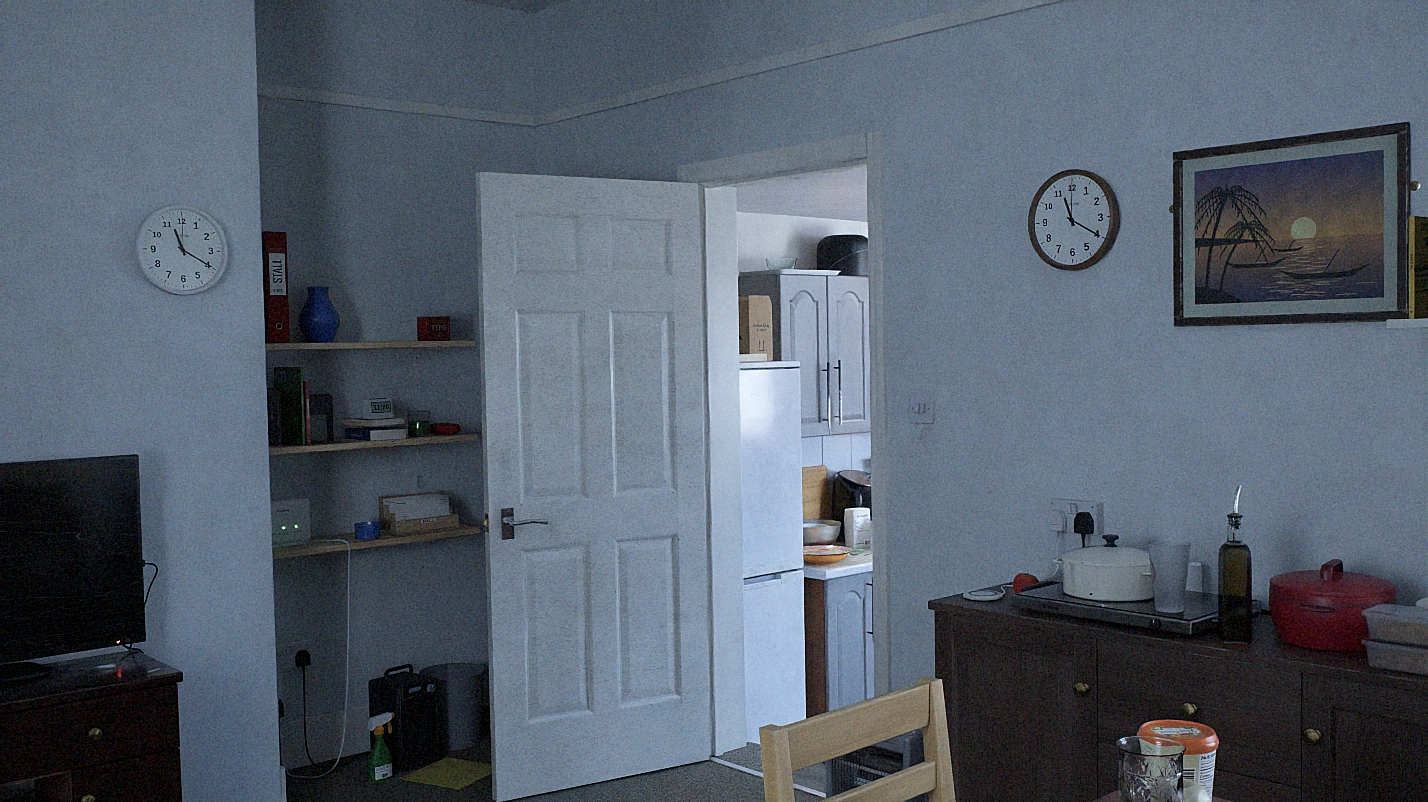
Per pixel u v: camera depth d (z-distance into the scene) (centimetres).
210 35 387.6
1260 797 267.9
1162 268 326.0
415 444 463.2
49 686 331.5
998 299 362.8
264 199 450.9
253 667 400.0
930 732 211.4
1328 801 257.5
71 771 329.0
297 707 462.2
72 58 362.4
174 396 382.7
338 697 472.5
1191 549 323.4
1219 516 317.6
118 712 334.8
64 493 351.2
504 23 513.3
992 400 365.8
